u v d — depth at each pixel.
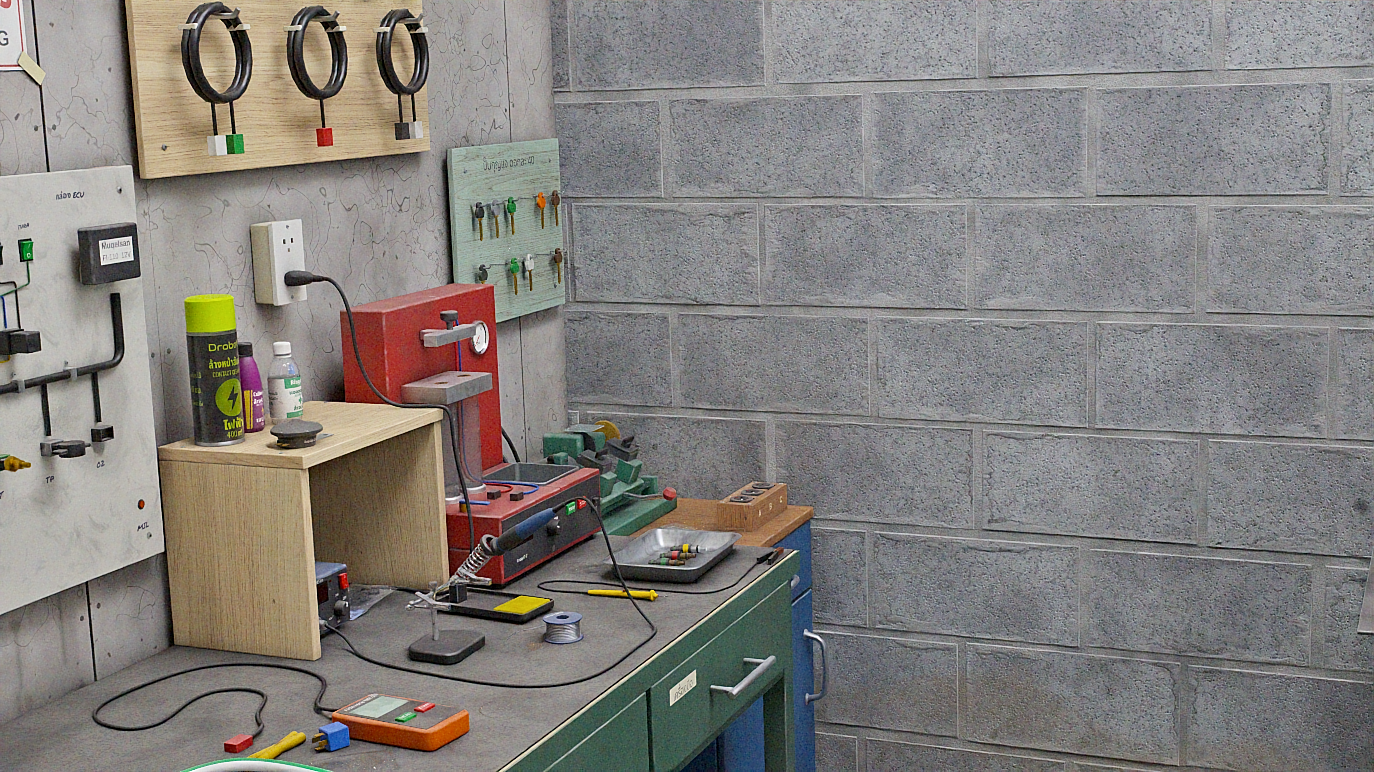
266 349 2.675
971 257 3.219
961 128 3.184
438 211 3.109
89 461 2.293
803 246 3.338
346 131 2.798
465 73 3.175
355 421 2.573
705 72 3.355
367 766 2.019
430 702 2.221
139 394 2.375
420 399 2.731
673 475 3.525
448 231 3.143
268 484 2.373
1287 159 2.978
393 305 2.747
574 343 3.562
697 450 3.494
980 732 3.364
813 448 3.400
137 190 2.401
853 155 3.270
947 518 3.319
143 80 2.365
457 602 2.610
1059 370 3.189
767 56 3.305
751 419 3.440
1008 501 3.267
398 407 2.673
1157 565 3.179
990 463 3.268
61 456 2.195
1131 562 3.197
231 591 2.428
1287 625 3.109
